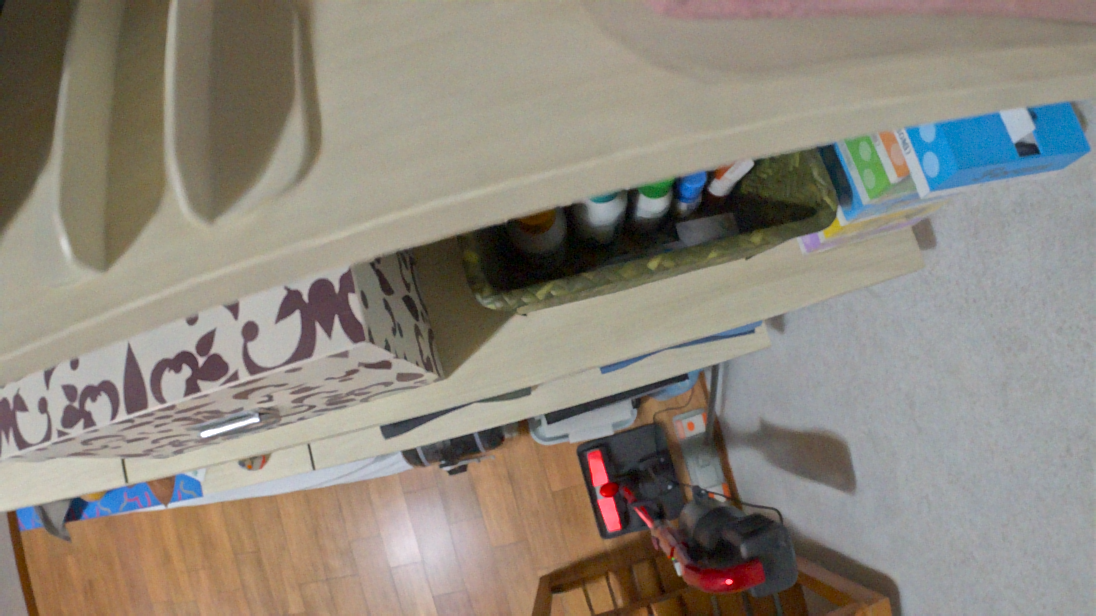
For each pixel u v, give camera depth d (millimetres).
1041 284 393
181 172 101
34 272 112
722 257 386
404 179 115
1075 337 363
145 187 117
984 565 528
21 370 121
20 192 119
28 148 122
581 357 472
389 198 114
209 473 911
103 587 1585
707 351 938
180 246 114
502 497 1650
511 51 121
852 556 901
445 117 118
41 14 134
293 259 118
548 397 929
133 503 898
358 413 466
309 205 115
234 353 274
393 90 120
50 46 130
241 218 115
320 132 118
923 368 608
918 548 677
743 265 485
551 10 123
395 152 117
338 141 118
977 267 476
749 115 117
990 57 121
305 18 125
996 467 495
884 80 119
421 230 124
